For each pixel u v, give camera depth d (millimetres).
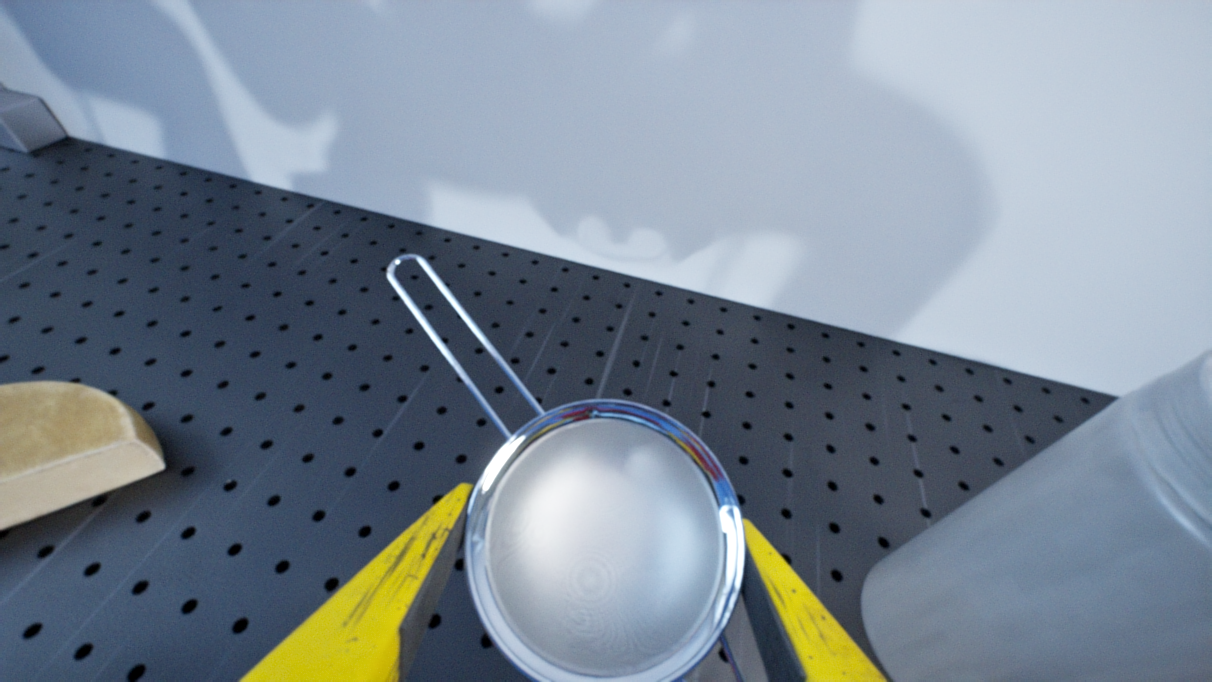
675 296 372
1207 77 215
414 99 329
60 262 341
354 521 238
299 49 326
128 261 347
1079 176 255
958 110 249
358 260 370
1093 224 269
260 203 406
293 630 206
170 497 238
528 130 322
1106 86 227
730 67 264
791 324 362
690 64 268
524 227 380
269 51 333
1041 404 329
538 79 297
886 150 271
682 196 325
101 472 230
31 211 374
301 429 269
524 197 360
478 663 203
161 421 265
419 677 198
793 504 264
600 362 321
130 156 437
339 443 265
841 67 250
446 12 284
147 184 411
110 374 282
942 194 279
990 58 231
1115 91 227
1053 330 319
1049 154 252
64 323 305
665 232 348
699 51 262
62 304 315
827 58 249
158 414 268
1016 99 239
